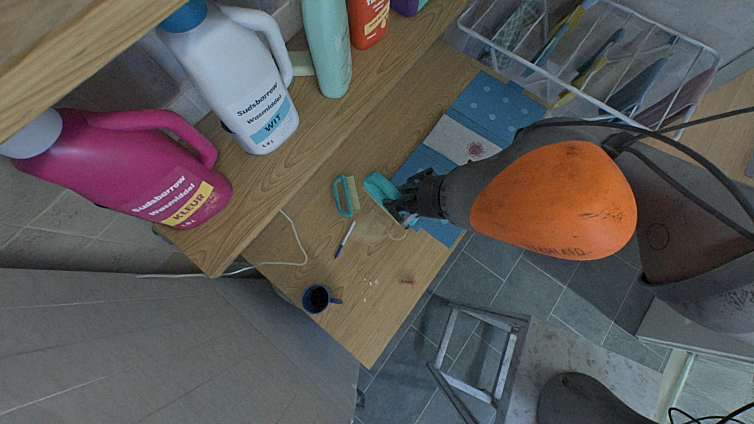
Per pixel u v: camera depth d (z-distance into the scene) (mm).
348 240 888
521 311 1661
